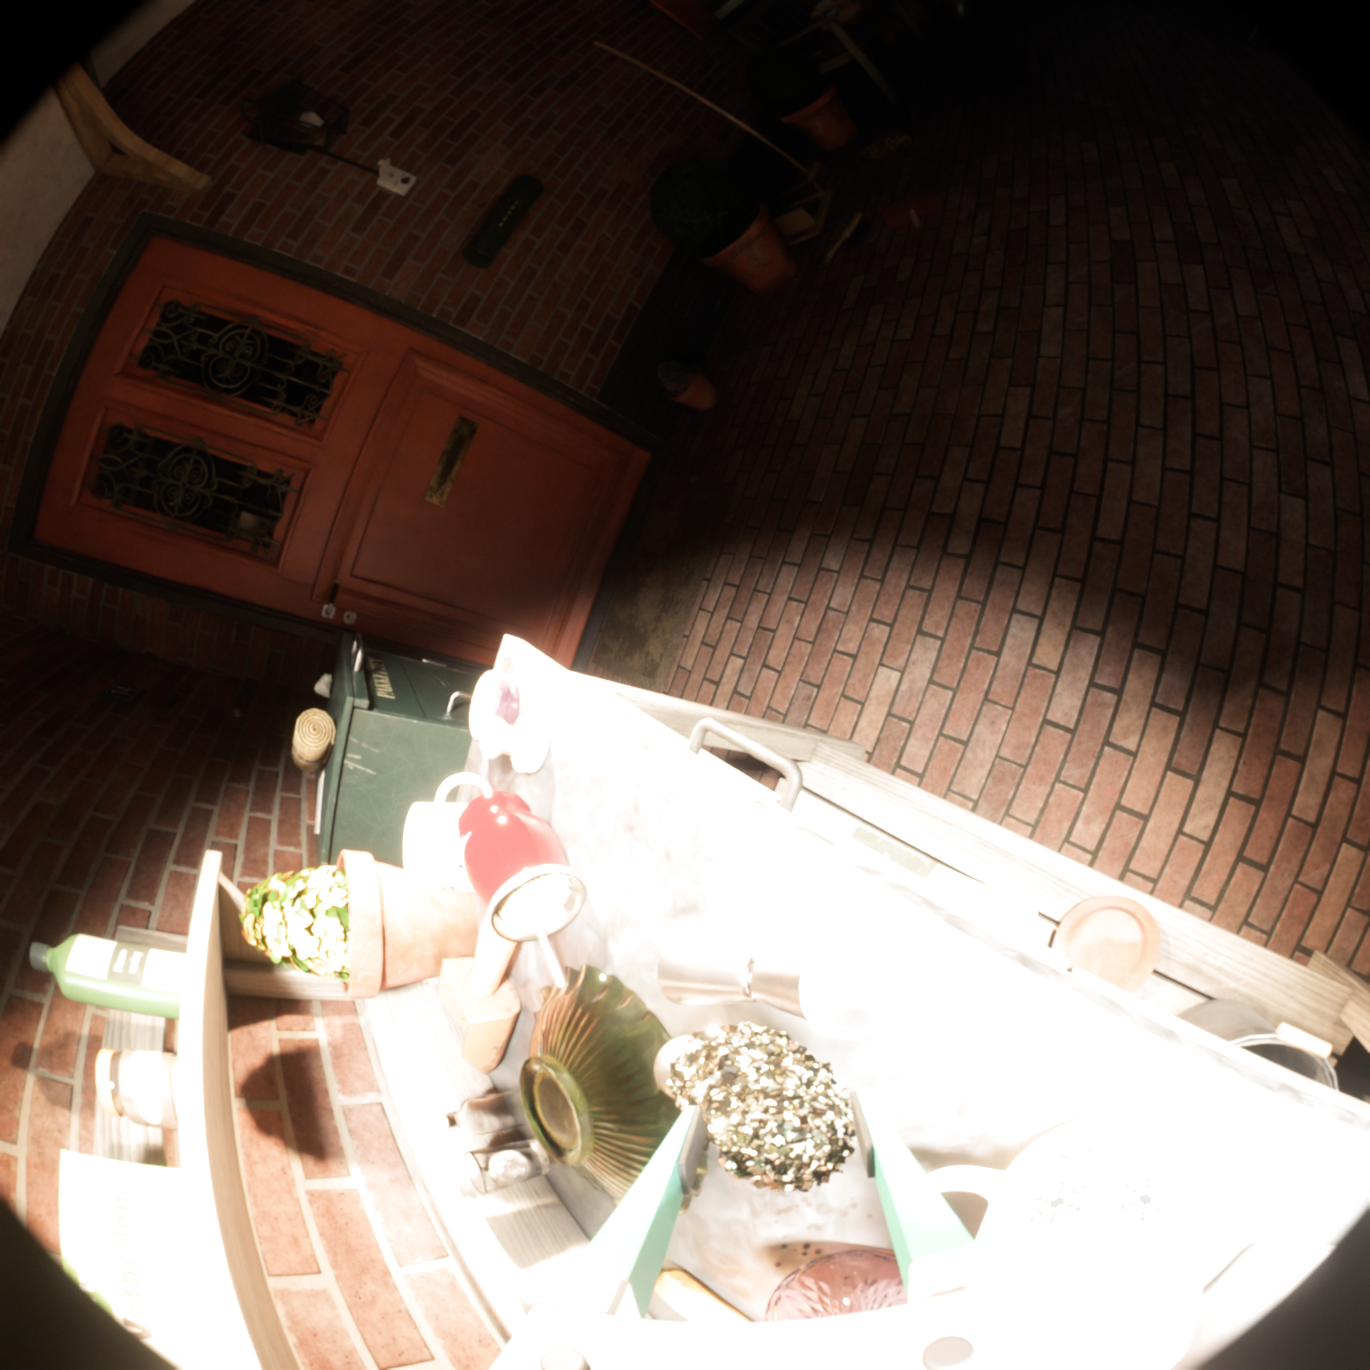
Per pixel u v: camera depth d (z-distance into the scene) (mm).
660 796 339
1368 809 304
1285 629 494
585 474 1973
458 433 1608
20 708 461
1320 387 384
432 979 553
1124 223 712
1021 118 924
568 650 2137
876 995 199
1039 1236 62
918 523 1147
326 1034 435
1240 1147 52
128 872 432
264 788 860
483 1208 265
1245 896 465
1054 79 766
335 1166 270
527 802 474
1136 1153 73
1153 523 722
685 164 1287
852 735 1168
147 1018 262
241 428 1116
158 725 802
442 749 784
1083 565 833
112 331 663
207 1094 179
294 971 452
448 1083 402
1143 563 734
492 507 1781
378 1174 288
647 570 1912
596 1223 269
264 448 1186
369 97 770
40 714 508
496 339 1487
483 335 1455
